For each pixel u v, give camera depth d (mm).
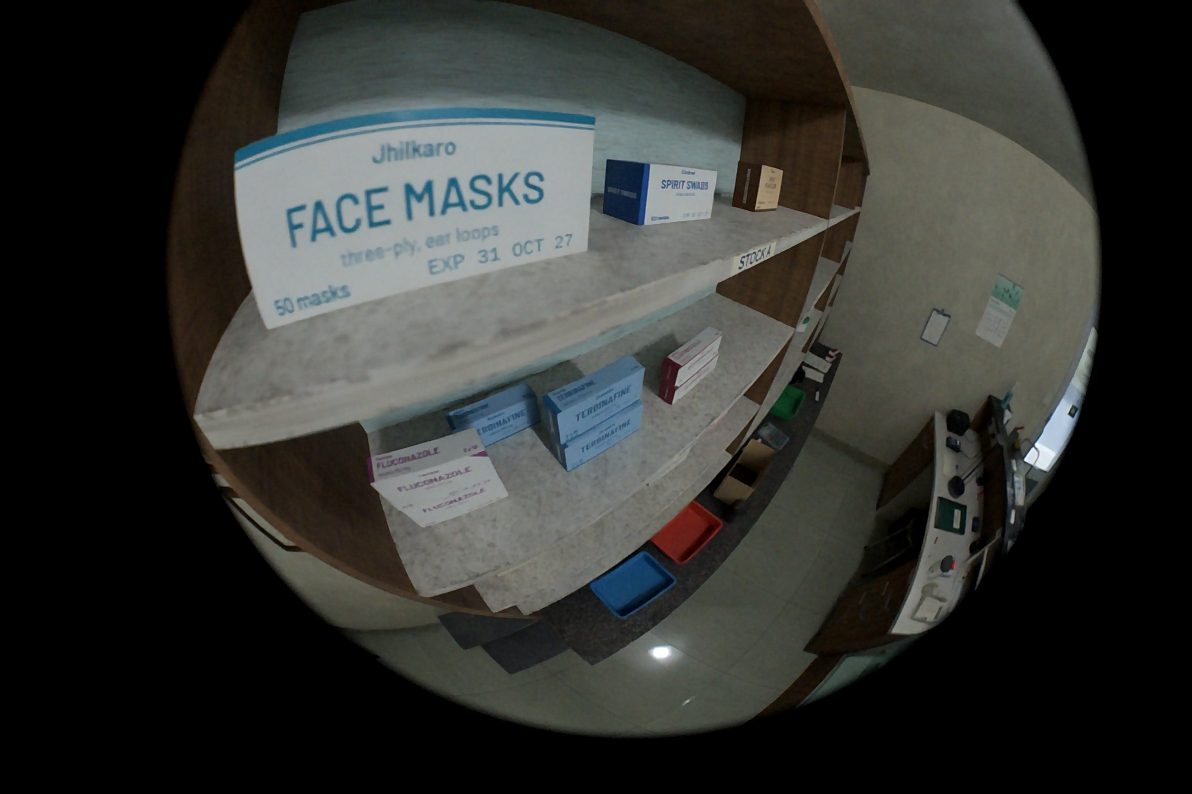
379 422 229
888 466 1396
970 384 921
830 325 1804
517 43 220
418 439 241
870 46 749
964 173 875
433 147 94
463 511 178
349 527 71
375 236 87
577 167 148
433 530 150
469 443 173
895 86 992
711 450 529
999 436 376
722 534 695
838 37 814
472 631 315
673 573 563
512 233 135
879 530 937
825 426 1882
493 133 110
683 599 467
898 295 1391
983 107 506
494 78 222
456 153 102
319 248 69
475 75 208
